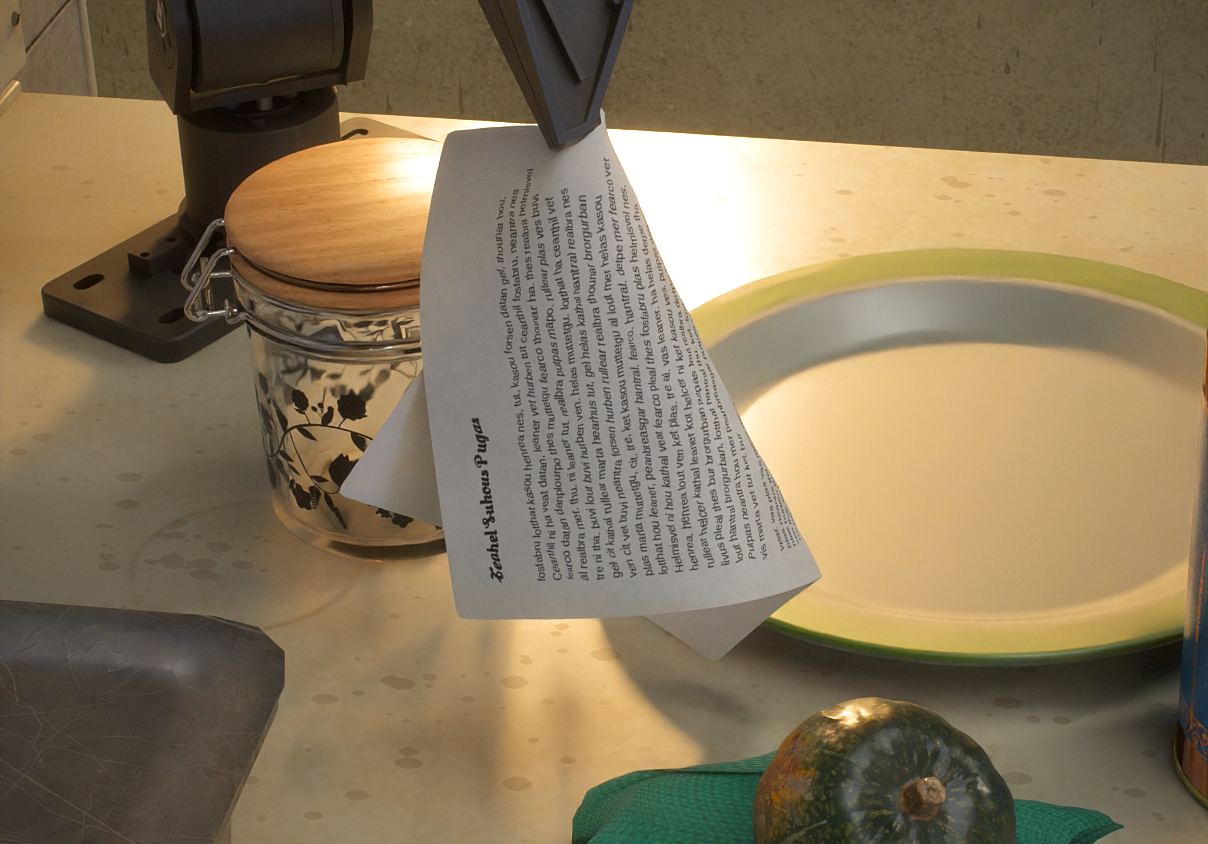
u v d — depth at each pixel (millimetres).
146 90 2708
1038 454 1116
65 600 1070
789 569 933
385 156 1083
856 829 844
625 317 901
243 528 1105
